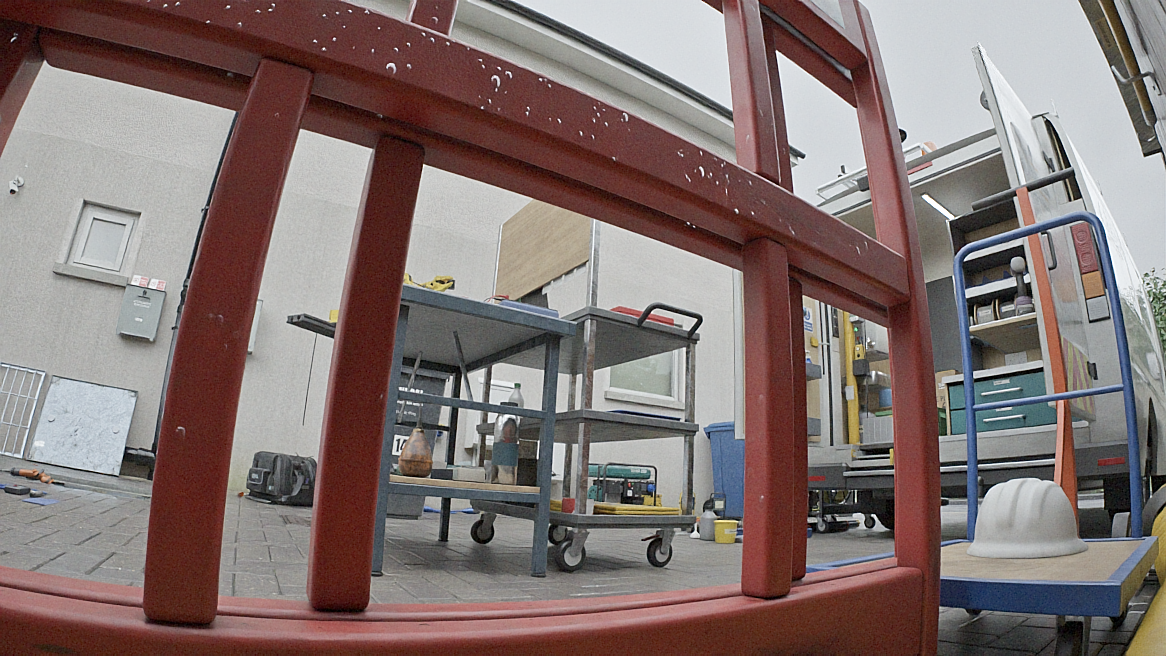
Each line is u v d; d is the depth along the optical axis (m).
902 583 0.502
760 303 0.466
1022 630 0.853
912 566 0.544
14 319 3.122
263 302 4.192
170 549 0.215
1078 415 1.865
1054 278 1.879
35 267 3.257
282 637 0.232
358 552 0.301
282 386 4.161
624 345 2.259
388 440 1.496
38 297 3.248
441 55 0.336
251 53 0.279
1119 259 2.594
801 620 0.412
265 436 4.021
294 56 0.287
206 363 0.240
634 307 6.173
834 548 2.641
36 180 3.318
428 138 0.373
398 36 0.322
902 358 0.609
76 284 3.422
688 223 0.490
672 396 6.339
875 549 2.519
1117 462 1.929
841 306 0.641
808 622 0.416
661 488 5.903
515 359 2.626
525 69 0.370
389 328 0.338
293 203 4.452
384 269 0.343
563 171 0.402
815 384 3.386
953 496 2.803
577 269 2.114
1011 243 3.014
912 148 3.235
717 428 6.035
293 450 4.114
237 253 0.256
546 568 1.838
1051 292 1.322
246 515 2.381
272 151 0.274
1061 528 0.781
